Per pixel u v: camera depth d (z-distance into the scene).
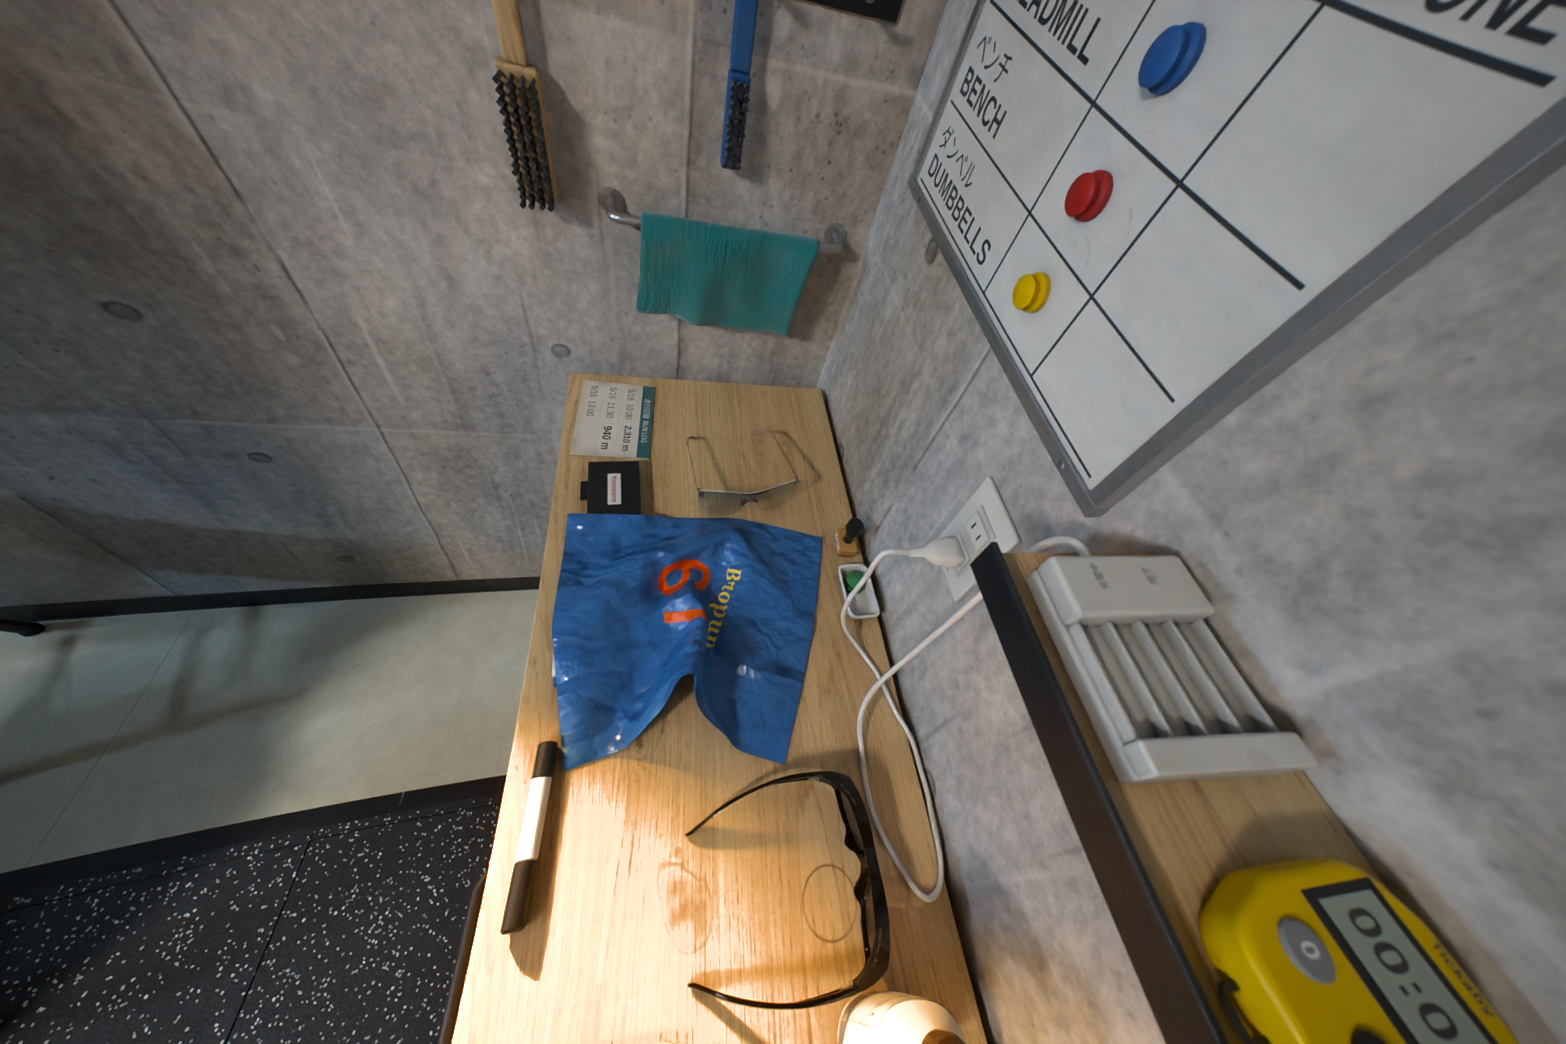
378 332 0.833
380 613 1.376
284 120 0.632
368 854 1.127
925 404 0.632
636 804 0.546
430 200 0.702
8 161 0.651
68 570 1.164
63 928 1.036
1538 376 0.223
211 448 0.968
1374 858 0.265
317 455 1.008
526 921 0.479
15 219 0.691
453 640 1.369
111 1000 1.000
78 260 0.727
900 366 0.696
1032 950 0.466
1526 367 0.226
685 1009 0.476
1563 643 0.219
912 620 0.654
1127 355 0.362
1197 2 0.337
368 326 0.823
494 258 0.765
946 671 0.582
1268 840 0.260
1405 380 0.252
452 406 0.957
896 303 0.712
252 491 1.058
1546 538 0.221
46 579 1.176
